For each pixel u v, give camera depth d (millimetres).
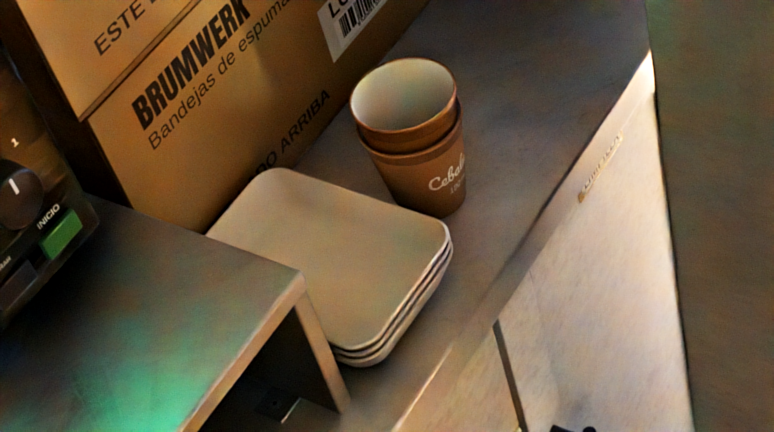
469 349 962
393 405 914
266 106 1044
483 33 1159
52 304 853
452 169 989
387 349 922
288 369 910
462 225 1013
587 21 1141
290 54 1053
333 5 1084
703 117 858
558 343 1177
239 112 1018
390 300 956
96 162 926
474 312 956
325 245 1005
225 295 827
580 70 1102
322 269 989
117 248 875
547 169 1034
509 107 1089
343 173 1078
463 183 1017
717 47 810
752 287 952
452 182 998
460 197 1020
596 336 1247
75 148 929
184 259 855
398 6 1162
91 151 918
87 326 833
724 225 921
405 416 908
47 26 833
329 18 1083
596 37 1125
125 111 916
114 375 802
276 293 819
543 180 1027
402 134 945
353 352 905
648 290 1332
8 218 773
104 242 881
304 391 922
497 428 1087
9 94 781
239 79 1008
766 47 789
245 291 825
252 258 843
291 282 823
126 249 872
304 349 873
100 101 887
